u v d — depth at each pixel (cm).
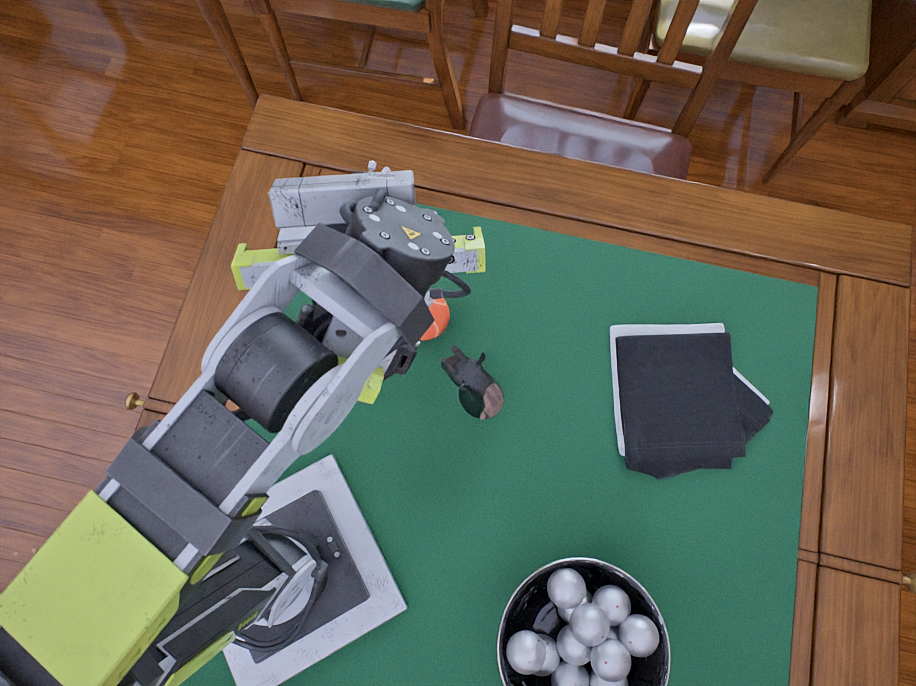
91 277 168.7
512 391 84.1
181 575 32.6
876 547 79.3
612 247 90.0
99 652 32.0
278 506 78.7
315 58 188.5
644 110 185.0
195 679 74.3
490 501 80.2
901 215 176.7
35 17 191.0
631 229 91.0
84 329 164.8
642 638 69.0
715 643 76.1
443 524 79.4
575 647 70.6
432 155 93.7
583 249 89.9
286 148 93.7
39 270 169.0
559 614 76.5
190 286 87.6
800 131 157.8
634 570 78.2
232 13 192.5
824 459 82.8
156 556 32.8
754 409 83.0
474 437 82.4
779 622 76.8
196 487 33.8
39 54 187.5
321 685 74.3
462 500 80.2
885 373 85.5
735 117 184.7
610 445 82.3
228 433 34.3
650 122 184.0
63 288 167.8
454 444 82.1
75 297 167.1
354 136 94.4
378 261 34.6
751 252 90.1
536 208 91.6
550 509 80.0
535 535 79.2
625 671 67.9
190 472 33.9
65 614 32.5
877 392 84.7
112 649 32.0
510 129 129.7
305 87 185.7
